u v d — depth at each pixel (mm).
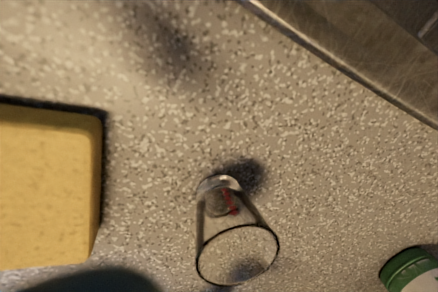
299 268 267
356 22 148
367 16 148
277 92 161
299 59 154
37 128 115
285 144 183
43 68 127
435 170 234
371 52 160
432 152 222
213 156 174
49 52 124
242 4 131
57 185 128
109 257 198
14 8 114
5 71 124
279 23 138
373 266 296
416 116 195
